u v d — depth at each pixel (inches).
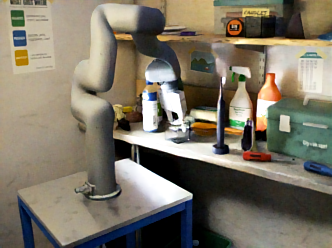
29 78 63.81
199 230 82.05
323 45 47.73
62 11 67.06
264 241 73.80
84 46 72.14
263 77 65.85
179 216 86.63
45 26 64.72
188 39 60.18
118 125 68.87
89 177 48.68
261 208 72.56
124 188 51.53
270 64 65.07
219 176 77.08
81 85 48.40
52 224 43.16
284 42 50.73
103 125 46.31
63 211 45.94
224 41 56.28
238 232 77.22
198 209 82.57
